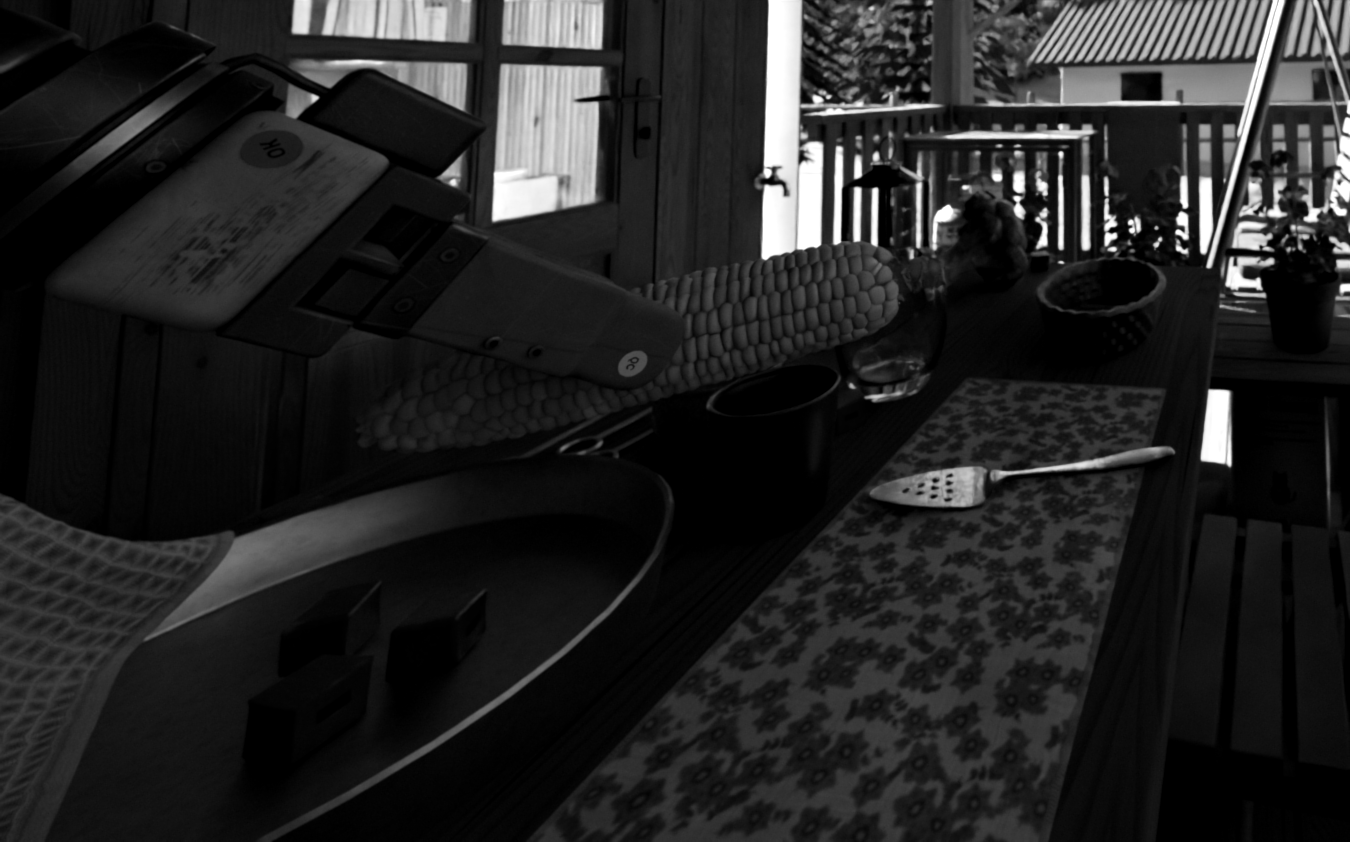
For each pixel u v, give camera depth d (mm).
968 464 543
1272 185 3377
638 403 259
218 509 1098
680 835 275
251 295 166
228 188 164
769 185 2331
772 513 456
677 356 252
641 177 1876
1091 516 476
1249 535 891
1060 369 725
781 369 530
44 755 306
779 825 279
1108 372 717
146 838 274
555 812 284
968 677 347
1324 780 586
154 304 155
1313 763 592
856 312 282
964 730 318
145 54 169
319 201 175
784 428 458
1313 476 1292
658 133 1936
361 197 182
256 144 167
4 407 922
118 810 285
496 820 282
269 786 294
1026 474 518
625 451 569
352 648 360
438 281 193
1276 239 1316
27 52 159
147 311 154
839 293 278
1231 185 1792
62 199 156
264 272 167
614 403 250
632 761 306
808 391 530
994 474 517
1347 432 1171
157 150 165
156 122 168
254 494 1138
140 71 166
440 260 194
